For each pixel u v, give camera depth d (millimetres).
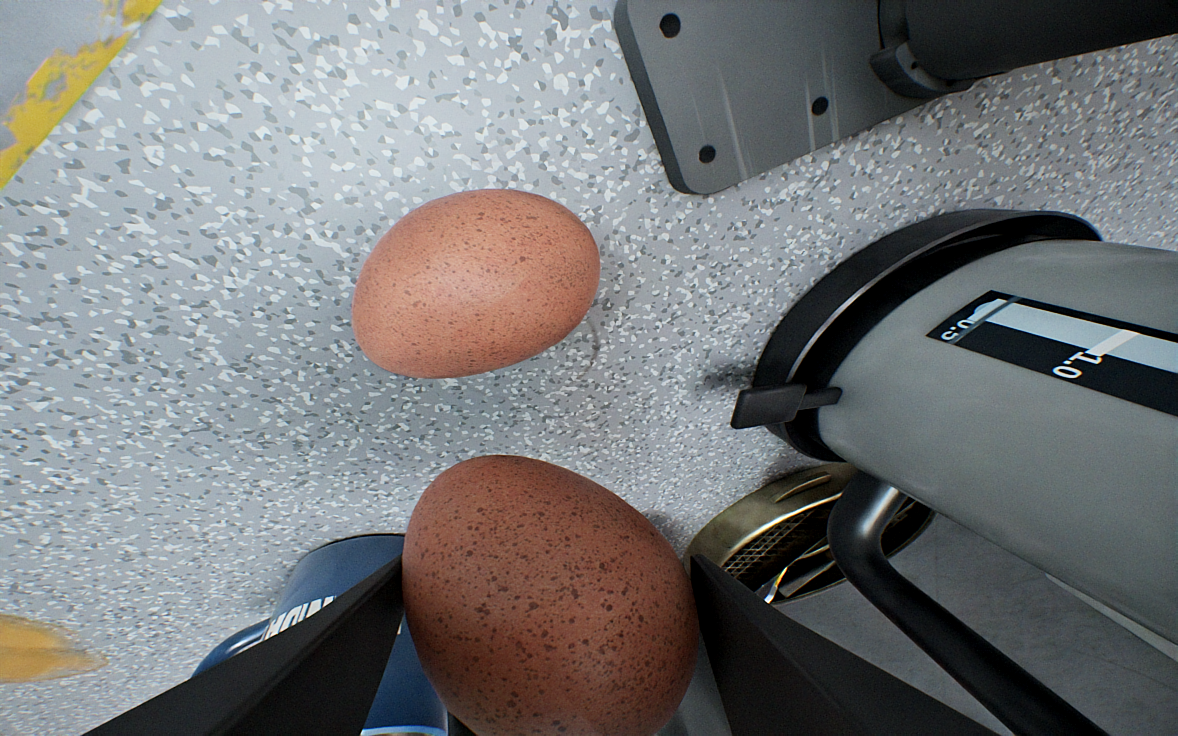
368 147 113
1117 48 149
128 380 135
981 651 152
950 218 167
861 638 359
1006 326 130
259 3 93
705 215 150
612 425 205
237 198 113
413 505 205
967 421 133
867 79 125
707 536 286
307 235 123
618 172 133
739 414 164
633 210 142
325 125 108
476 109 114
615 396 194
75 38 633
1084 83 155
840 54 119
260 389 149
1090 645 286
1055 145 168
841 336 172
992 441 127
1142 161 185
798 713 55
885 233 174
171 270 120
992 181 172
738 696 70
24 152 693
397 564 87
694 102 118
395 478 191
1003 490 128
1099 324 117
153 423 147
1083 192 188
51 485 151
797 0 109
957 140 156
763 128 127
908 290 159
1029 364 122
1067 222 168
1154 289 117
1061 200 187
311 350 144
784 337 185
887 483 182
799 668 55
